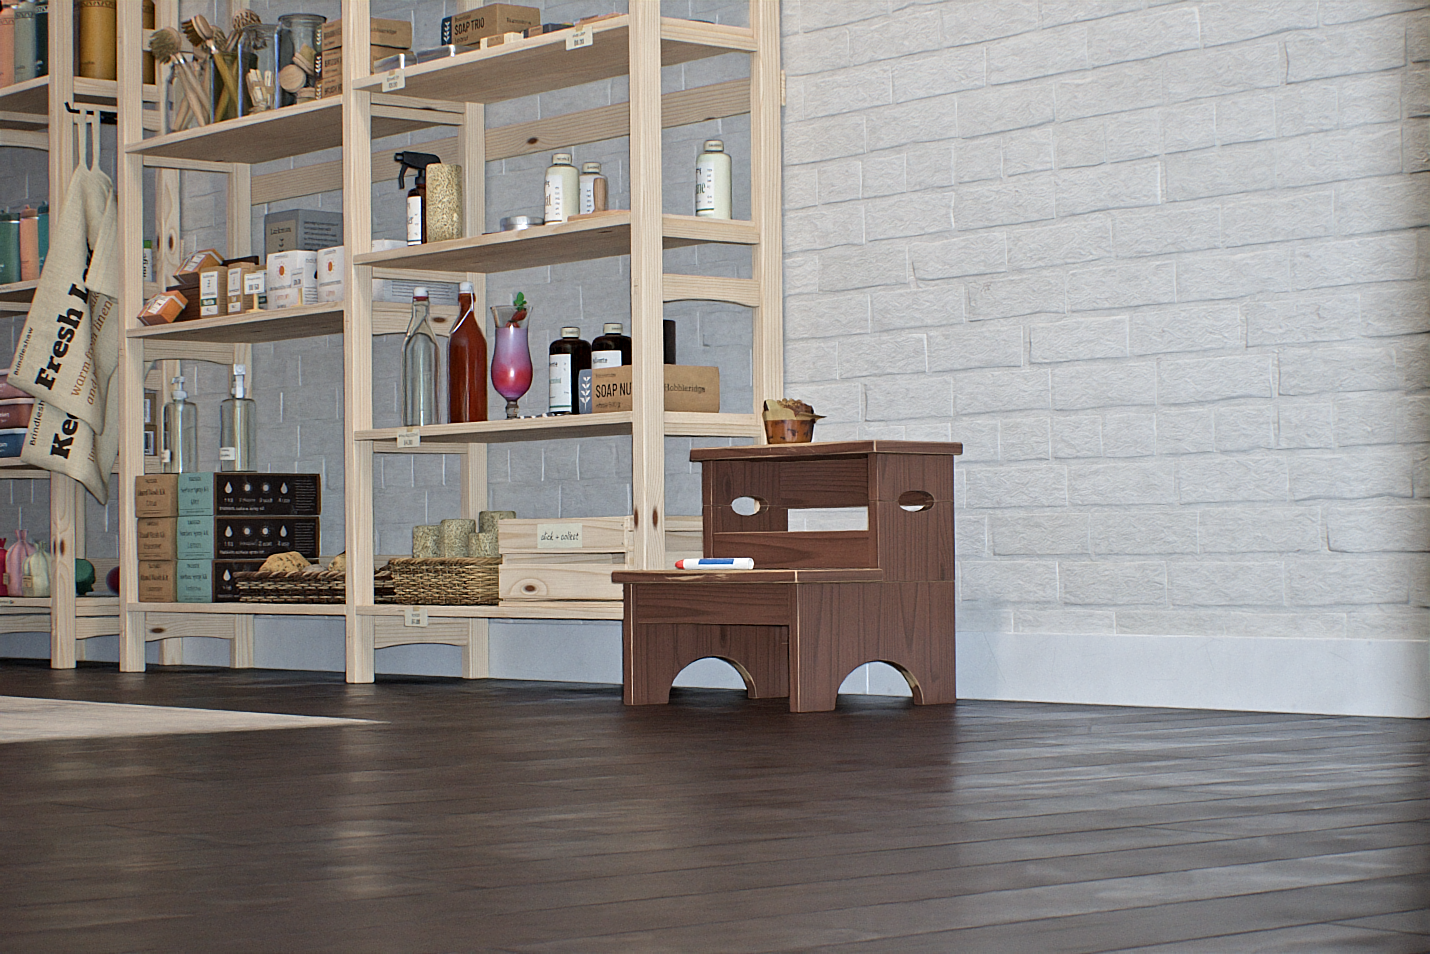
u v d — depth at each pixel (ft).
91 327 20.668
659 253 15.707
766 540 14.989
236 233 20.489
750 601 14.309
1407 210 13.095
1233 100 13.868
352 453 17.769
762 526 15.522
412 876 6.896
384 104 17.970
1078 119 14.632
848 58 15.929
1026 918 5.991
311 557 19.609
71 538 20.721
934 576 14.696
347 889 6.635
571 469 17.791
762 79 16.199
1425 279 13.028
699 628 15.194
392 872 6.988
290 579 18.435
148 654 21.656
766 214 16.190
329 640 19.778
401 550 19.185
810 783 9.614
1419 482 13.037
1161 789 9.236
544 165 18.025
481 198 18.397
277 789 9.570
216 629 20.347
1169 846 7.436
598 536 16.000
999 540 15.018
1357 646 13.249
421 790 9.473
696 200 16.324
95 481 20.572
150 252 21.270
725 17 16.715
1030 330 14.864
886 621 14.449
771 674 15.542
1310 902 6.219
